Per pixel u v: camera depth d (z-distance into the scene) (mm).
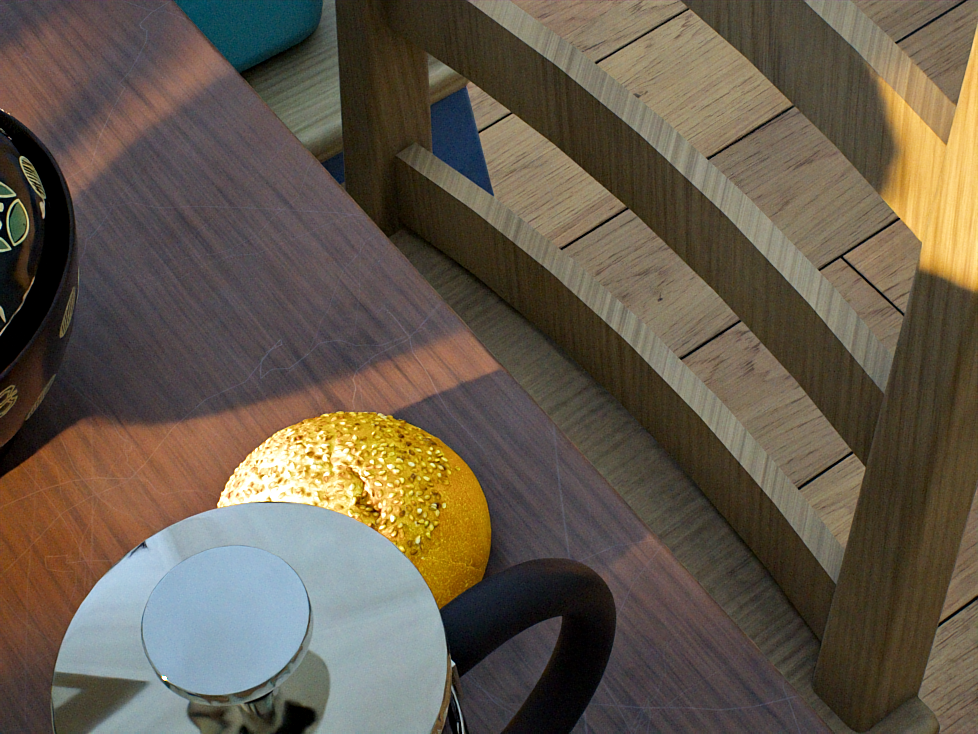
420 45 936
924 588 800
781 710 553
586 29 1734
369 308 644
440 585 561
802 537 864
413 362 631
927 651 850
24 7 737
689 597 575
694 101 1676
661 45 1715
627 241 1601
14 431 575
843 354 769
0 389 547
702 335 1543
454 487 572
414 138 1009
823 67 703
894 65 676
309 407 625
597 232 1609
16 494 618
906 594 792
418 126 1005
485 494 601
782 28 716
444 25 912
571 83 859
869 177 705
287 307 648
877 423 747
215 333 645
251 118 695
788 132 1647
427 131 1012
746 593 911
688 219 833
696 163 823
